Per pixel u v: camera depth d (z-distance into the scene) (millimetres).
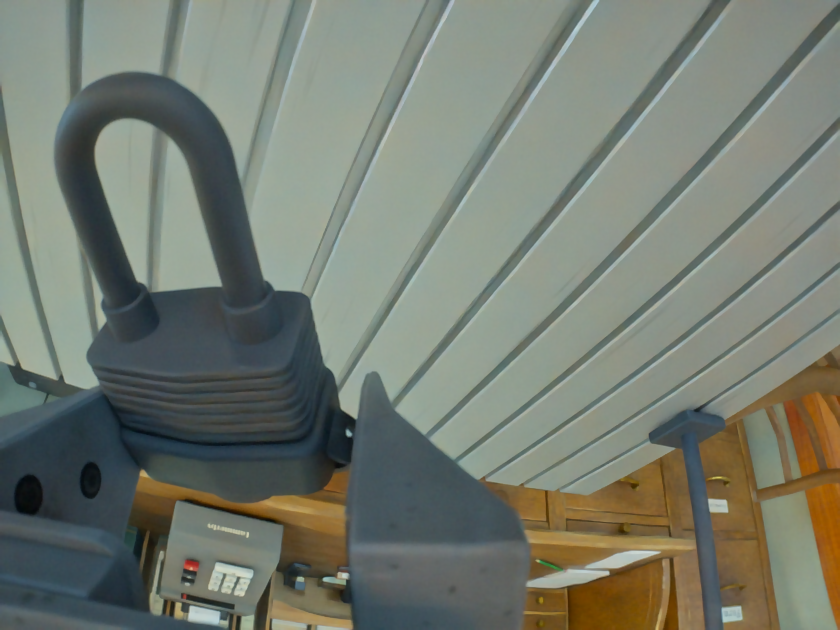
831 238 310
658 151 272
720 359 435
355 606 60
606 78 241
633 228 319
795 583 1256
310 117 267
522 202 308
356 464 82
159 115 76
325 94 256
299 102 260
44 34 218
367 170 298
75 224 90
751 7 200
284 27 228
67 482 95
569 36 227
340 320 405
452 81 249
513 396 487
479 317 395
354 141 279
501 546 59
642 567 1128
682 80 237
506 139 274
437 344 425
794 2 194
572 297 383
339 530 890
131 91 74
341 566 1154
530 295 374
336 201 313
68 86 245
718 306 385
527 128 268
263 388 103
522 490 1002
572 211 311
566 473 639
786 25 203
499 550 59
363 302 386
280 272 364
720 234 329
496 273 375
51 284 382
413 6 218
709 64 227
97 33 221
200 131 79
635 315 396
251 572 808
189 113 77
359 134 275
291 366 103
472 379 465
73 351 463
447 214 330
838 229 302
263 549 812
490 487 982
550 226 323
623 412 509
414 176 296
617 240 328
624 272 351
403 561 59
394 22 225
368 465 81
